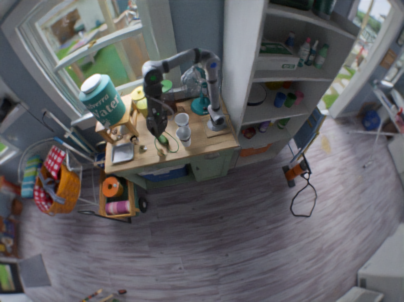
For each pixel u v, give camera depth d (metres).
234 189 1.511
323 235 1.197
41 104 0.646
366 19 1.264
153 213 1.410
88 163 1.538
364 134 1.780
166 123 0.690
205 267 1.161
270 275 1.077
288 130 1.220
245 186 1.520
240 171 1.596
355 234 1.113
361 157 1.588
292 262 1.113
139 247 1.240
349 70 2.770
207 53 0.497
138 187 1.535
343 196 1.369
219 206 1.437
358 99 1.540
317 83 0.741
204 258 1.204
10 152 0.797
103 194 1.171
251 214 1.387
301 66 0.623
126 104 0.832
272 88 0.939
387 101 0.984
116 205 1.129
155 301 0.959
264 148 1.435
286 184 1.505
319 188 1.452
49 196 0.913
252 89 0.950
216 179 1.565
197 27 0.637
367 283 0.585
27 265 0.746
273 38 0.722
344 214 1.265
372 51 0.806
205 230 1.333
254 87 0.958
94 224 1.317
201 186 1.535
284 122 1.140
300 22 0.604
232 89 0.810
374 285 0.465
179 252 1.232
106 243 1.229
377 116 1.708
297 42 0.745
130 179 1.116
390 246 0.687
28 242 0.982
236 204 1.440
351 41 0.380
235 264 1.164
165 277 1.103
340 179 1.474
